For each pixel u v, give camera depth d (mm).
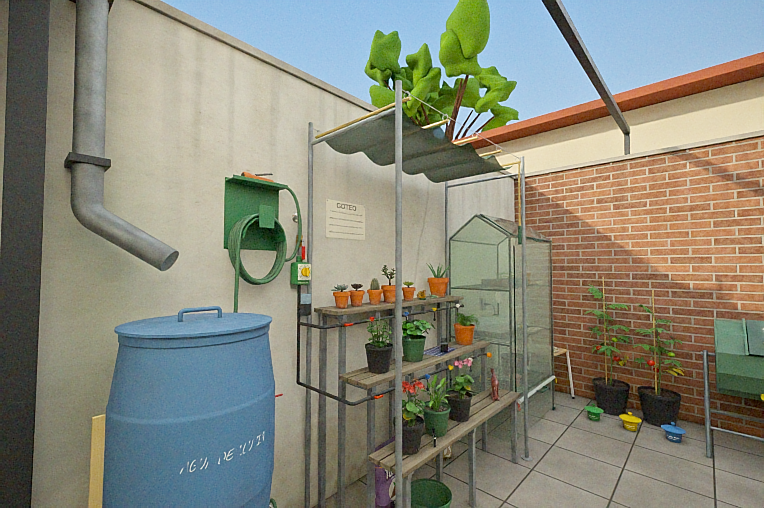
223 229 1490
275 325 1659
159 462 875
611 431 2626
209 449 913
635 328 3047
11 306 951
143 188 1281
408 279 2413
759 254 2563
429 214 2617
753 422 2563
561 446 2401
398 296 1340
